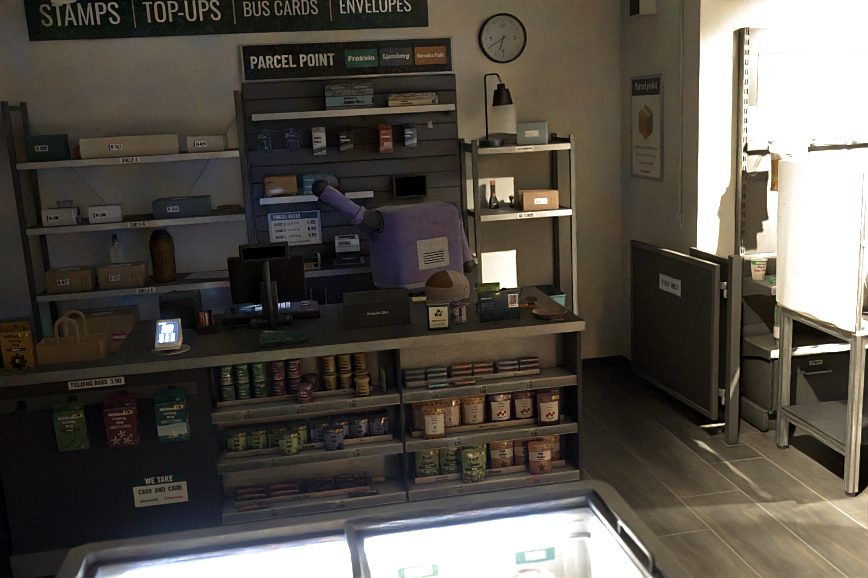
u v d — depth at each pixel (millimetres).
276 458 3398
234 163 5223
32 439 3210
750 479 4061
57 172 5057
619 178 5673
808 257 3961
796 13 4534
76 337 3544
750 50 4479
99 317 4920
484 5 5302
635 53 5284
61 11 4856
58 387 3189
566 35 5428
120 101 5042
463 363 3641
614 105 5571
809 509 3743
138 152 4784
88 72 4981
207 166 5199
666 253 4796
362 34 5209
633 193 5498
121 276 4896
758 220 4675
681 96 4709
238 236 5312
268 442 3554
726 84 4542
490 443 3653
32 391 3176
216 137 4836
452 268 4593
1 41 4870
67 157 4772
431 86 5320
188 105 5112
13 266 5115
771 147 4424
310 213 5334
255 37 5104
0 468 3210
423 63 5278
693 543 3510
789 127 4601
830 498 3833
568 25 5418
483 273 5635
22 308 5171
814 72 4559
